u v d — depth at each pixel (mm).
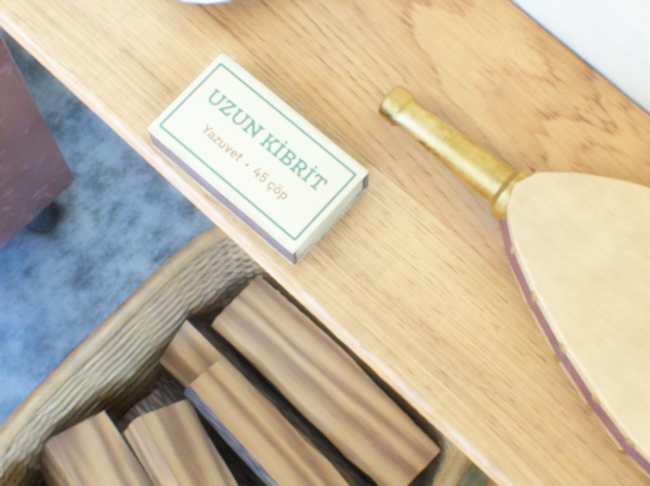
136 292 1544
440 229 801
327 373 1650
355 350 791
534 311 766
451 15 844
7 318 1844
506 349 779
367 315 786
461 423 766
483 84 830
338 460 1631
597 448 760
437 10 846
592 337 744
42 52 841
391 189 810
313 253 798
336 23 844
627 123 820
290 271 795
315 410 1639
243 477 1635
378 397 1640
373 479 1626
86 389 1601
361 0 849
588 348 742
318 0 849
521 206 768
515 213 767
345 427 1633
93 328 1838
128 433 1595
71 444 1578
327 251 798
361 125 823
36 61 1962
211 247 1572
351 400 1641
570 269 756
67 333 1837
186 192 817
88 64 838
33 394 1509
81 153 1917
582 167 812
